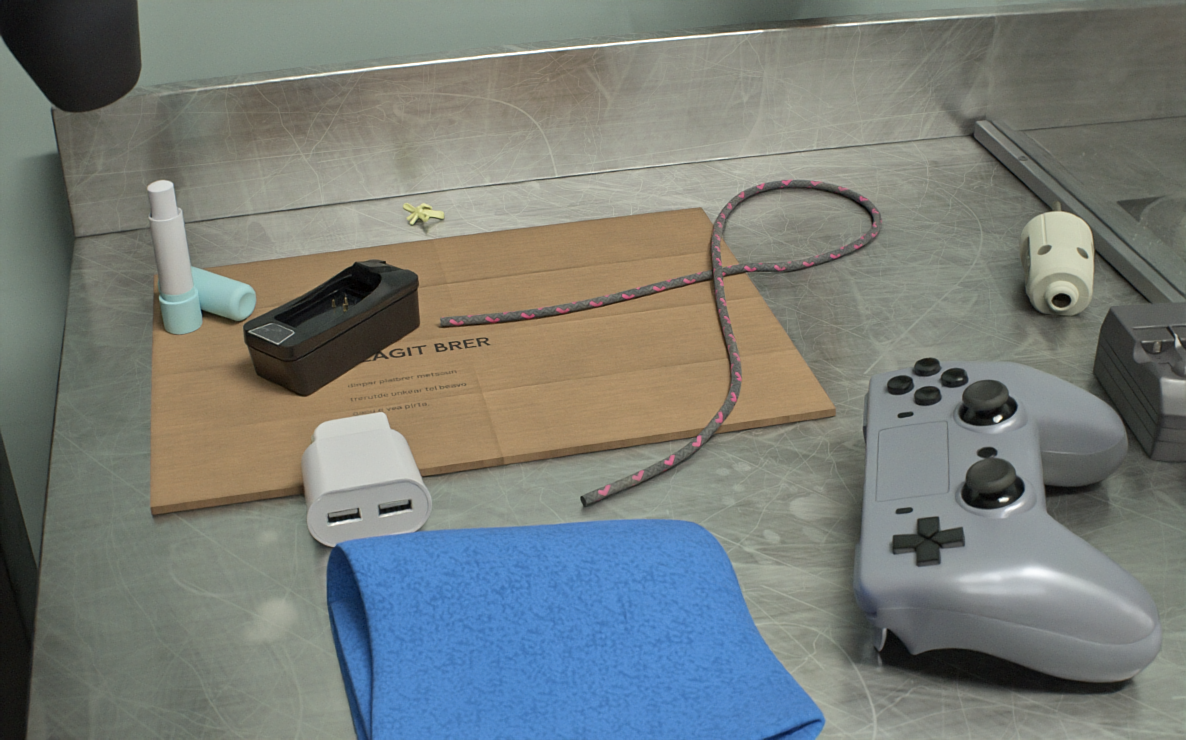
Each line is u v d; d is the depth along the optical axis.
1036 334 0.757
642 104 0.901
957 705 0.541
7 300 0.908
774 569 0.608
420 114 0.872
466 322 0.758
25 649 0.942
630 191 0.897
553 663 0.532
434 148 0.885
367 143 0.873
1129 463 0.663
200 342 0.751
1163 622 0.575
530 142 0.897
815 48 0.908
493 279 0.800
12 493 0.960
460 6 0.884
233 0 0.850
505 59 0.867
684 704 0.521
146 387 0.725
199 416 0.695
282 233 0.859
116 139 0.836
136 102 0.828
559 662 0.532
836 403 0.707
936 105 0.946
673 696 0.524
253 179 0.868
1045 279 0.760
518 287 0.792
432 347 0.743
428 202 0.888
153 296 0.791
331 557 0.571
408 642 0.541
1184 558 0.607
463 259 0.819
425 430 0.684
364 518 0.618
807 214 0.870
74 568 0.611
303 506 0.645
